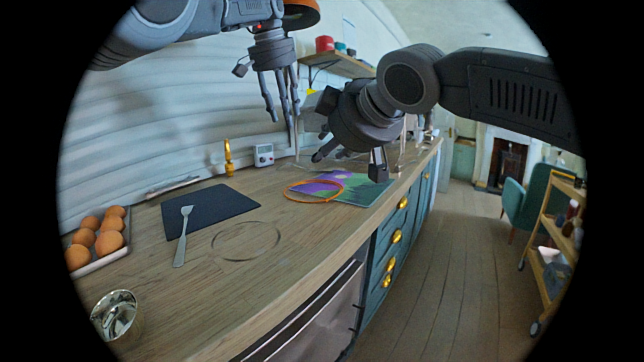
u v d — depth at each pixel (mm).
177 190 492
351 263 517
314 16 404
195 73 477
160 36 68
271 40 294
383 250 651
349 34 1181
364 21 1322
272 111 453
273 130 802
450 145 2521
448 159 2605
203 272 196
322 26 943
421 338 778
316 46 811
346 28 1135
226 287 179
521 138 2241
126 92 306
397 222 704
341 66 969
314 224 312
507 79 77
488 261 1229
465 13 1217
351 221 317
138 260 189
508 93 83
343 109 230
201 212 348
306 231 292
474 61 91
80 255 124
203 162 577
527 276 886
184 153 510
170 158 472
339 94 248
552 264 566
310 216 338
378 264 615
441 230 1825
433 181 1826
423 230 1868
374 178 273
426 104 150
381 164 274
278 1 236
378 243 546
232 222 318
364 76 1205
